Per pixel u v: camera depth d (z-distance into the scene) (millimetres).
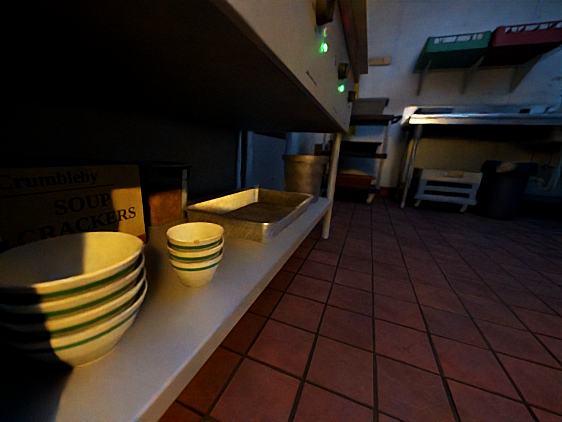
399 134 2930
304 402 477
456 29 2511
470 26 2465
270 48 286
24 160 455
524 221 2172
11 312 204
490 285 984
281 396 487
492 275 1074
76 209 430
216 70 376
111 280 242
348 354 599
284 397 485
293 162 1137
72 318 218
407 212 2261
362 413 463
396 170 3034
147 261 506
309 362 573
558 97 2343
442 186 2306
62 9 226
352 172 3243
